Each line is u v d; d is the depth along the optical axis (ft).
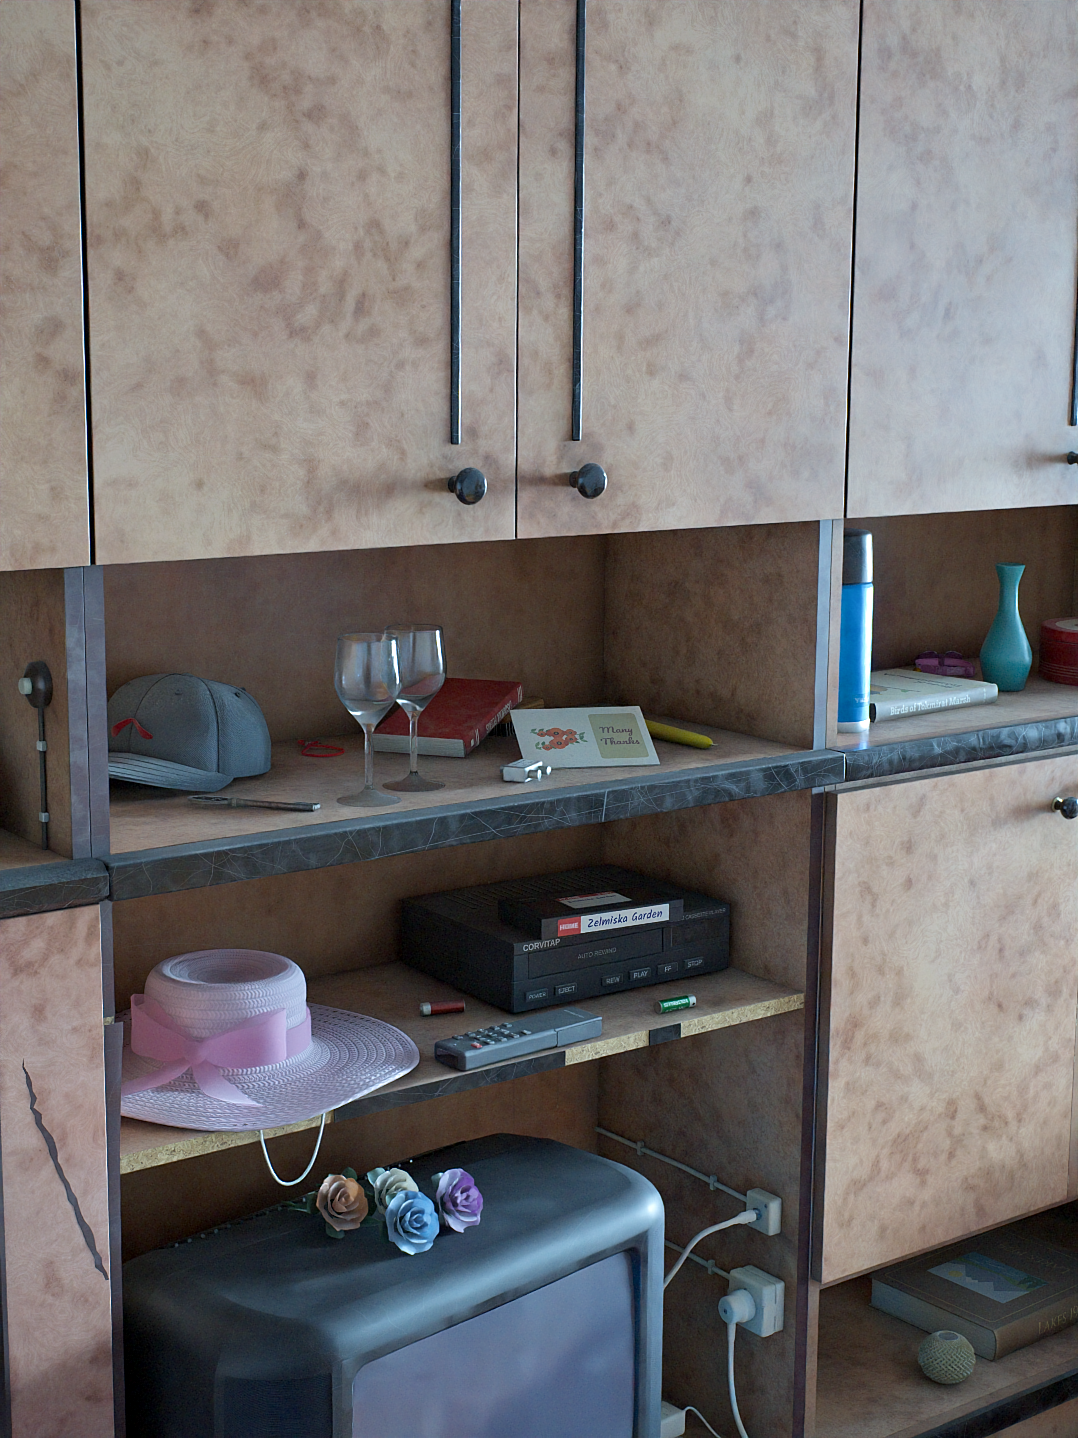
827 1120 8.270
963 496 8.232
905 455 8.014
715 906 8.367
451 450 6.800
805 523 7.954
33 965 6.188
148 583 7.689
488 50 6.672
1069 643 9.537
